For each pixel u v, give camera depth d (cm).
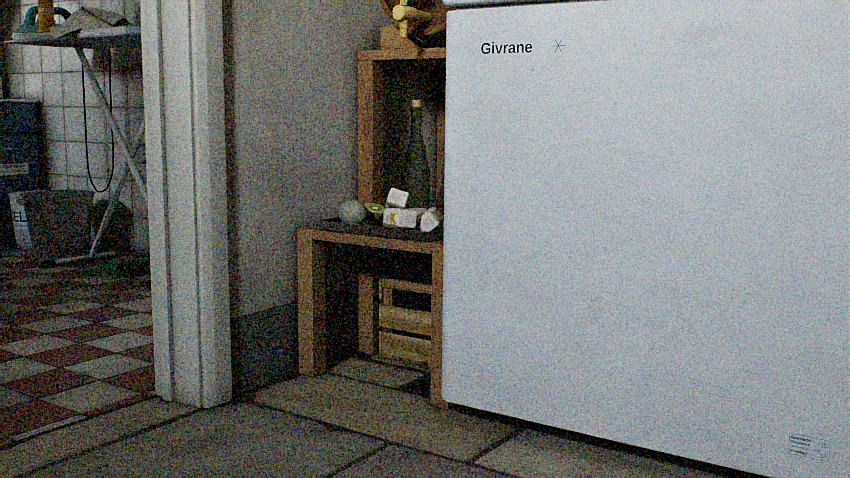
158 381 177.1
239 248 175.6
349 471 142.0
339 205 201.5
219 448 151.1
